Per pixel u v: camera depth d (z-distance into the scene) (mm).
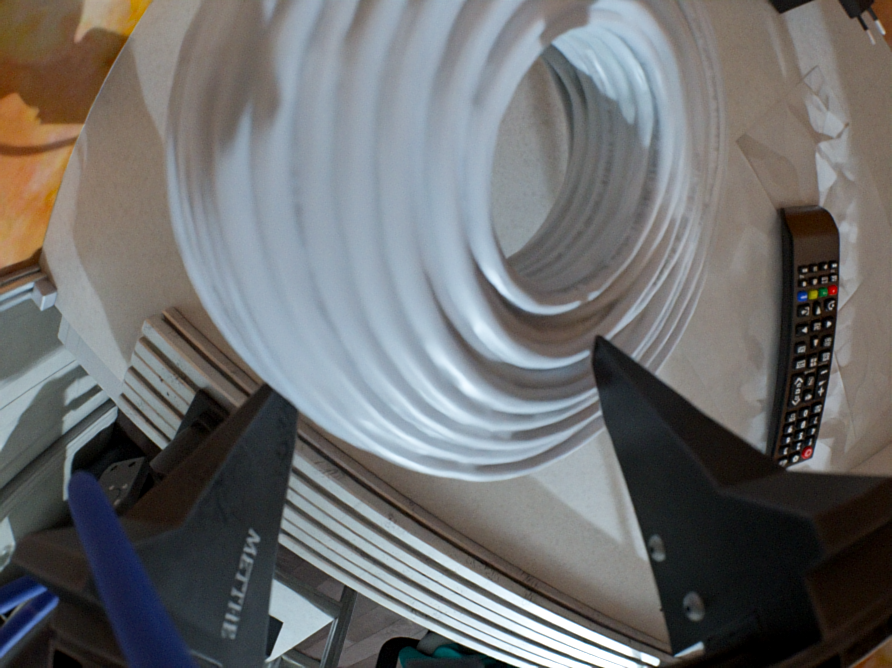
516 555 310
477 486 286
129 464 173
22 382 711
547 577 319
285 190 52
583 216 132
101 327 266
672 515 75
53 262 249
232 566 75
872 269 206
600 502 286
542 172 213
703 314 232
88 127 209
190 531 64
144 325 228
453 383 83
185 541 62
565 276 115
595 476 278
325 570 291
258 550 86
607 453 271
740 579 52
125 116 207
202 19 54
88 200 229
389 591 294
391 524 266
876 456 258
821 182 192
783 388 225
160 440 260
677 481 73
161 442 261
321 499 263
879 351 227
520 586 296
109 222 235
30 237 223
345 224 57
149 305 256
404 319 69
